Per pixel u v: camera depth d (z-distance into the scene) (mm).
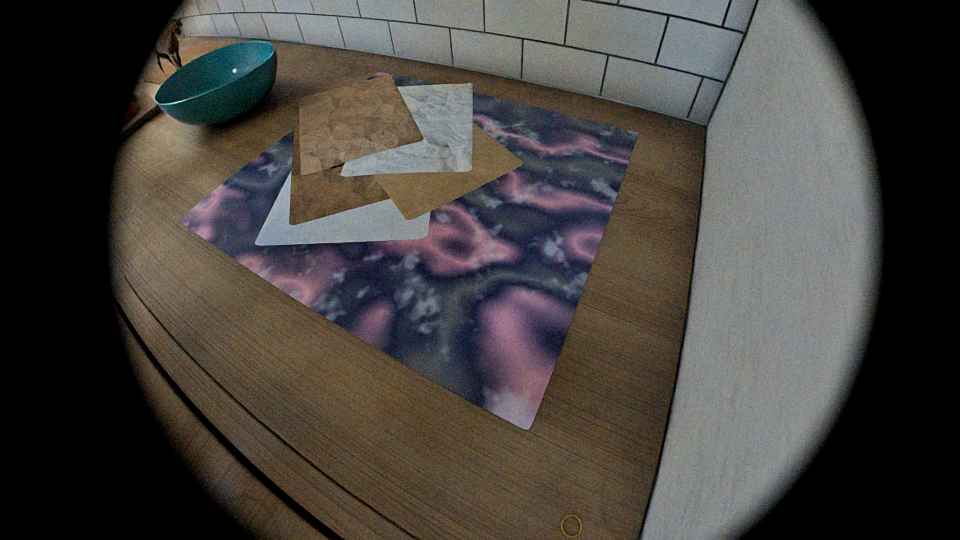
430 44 655
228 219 406
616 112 550
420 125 523
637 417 259
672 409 262
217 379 277
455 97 582
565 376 282
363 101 581
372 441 250
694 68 477
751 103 323
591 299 329
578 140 498
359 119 536
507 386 277
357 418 261
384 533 210
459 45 630
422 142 493
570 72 572
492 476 235
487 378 282
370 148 483
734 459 149
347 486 229
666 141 497
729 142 369
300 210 409
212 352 293
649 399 267
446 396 273
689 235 379
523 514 219
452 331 309
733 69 448
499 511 220
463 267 354
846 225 126
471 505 223
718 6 406
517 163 462
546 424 258
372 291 337
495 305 325
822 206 151
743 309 207
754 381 162
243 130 544
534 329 309
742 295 215
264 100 611
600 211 404
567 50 548
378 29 681
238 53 623
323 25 735
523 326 311
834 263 128
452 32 616
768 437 130
